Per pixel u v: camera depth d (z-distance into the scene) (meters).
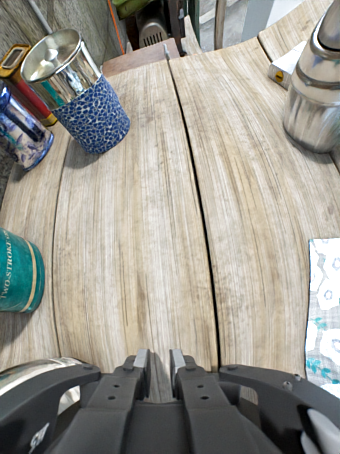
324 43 0.104
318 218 0.146
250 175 0.173
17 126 0.193
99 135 0.198
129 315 0.163
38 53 0.142
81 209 0.206
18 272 0.155
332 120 0.123
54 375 0.061
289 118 0.157
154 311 0.159
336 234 0.137
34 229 0.218
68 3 0.544
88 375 0.069
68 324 0.172
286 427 0.050
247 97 0.203
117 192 0.200
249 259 0.154
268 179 0.168
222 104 0.206
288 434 0.050
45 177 0.240
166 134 0.209
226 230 0.165
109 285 0.174
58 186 0.228
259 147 0.179
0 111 0.174
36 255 0.191
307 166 0.161
